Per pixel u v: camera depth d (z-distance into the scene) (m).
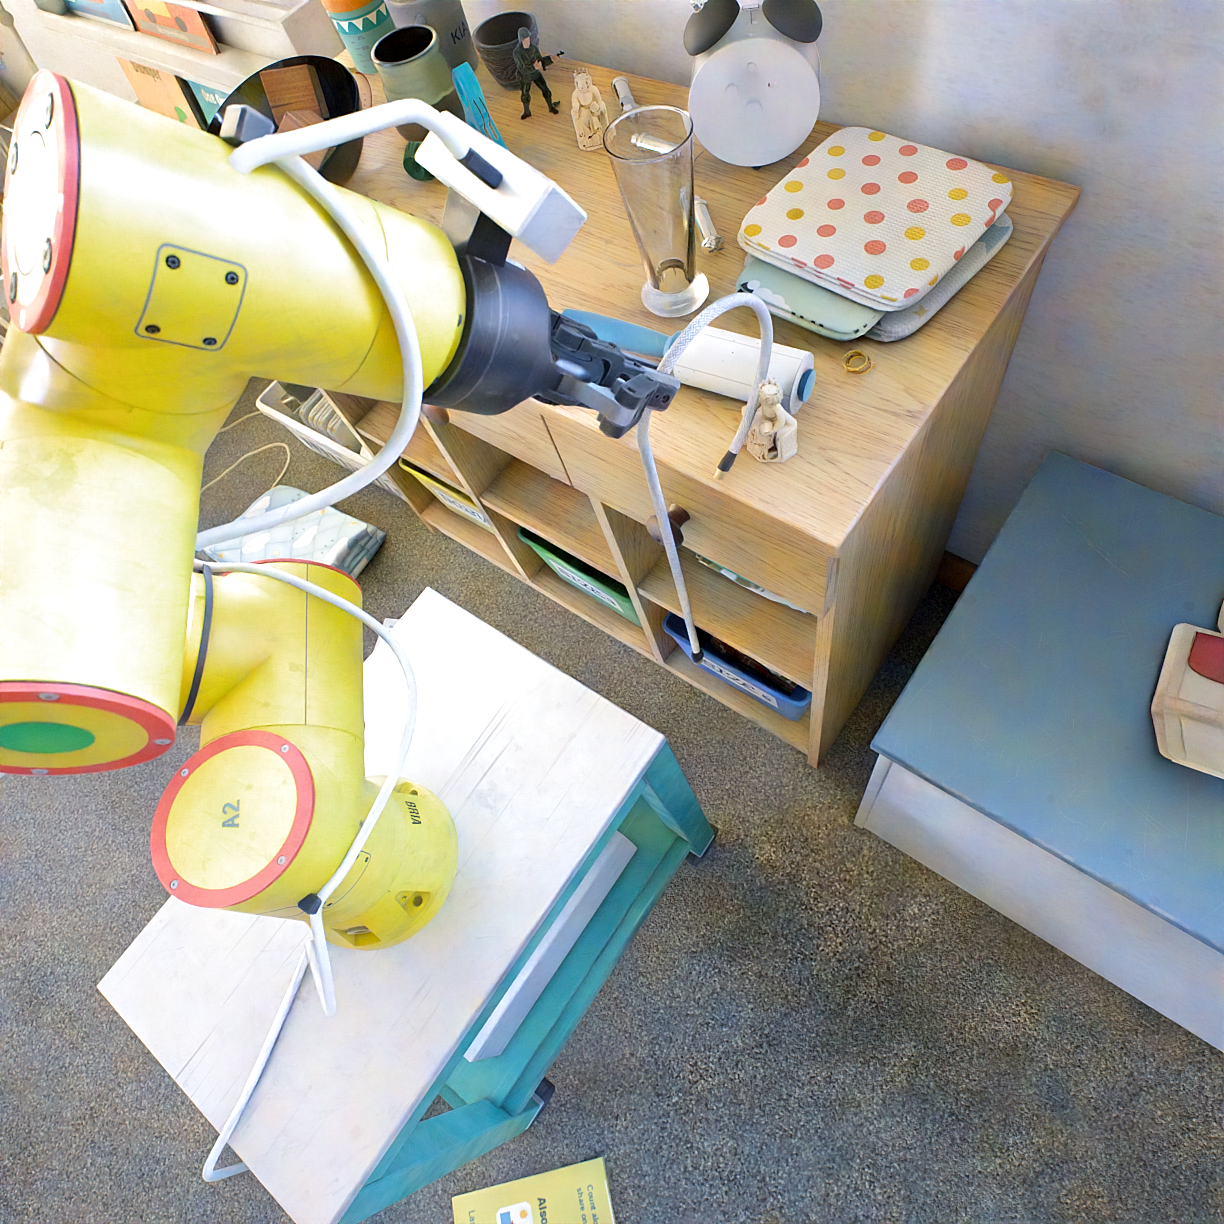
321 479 1.722
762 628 1.007
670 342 0.625
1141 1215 0.948
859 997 1.106
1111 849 0.720
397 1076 0.613
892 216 0.639
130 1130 1.184
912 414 0.602
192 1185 1.136
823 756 1.251
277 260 0.261
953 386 0.625
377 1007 0.639
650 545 1.037
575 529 1.124
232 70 1.235
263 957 0.673
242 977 0.668
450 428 1.058
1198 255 0.686
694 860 1.174
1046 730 0.777
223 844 0.500
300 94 0.803
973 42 0.656
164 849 0.505
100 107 0.225
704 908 1.194
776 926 1.166
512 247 0.770
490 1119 0.882
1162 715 0.758
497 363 0.345
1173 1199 0.950
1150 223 0.689
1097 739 0.765
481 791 0.709
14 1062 1.259
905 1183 1.002
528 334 0.350
